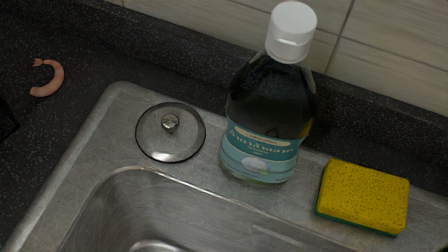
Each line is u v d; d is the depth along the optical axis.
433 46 0.459
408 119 0.526
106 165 0.543
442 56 0.464
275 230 0.546
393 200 0.508
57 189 0.525
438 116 0.522
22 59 0.616
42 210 0.511
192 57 0.581
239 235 0.593
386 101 0.528
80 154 0.548
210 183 0.539
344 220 0.518
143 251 0.699
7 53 0.619
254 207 0.528
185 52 0.578
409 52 0.476
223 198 0.534
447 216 0.535
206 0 0.523
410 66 0.490
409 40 0.464
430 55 0.469
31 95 0.588
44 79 0.602
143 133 0.559
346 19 0.472
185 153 0.550
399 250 0.512
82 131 0.562
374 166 0.565
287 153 0.478
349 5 0.457
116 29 0.593
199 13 0.543
